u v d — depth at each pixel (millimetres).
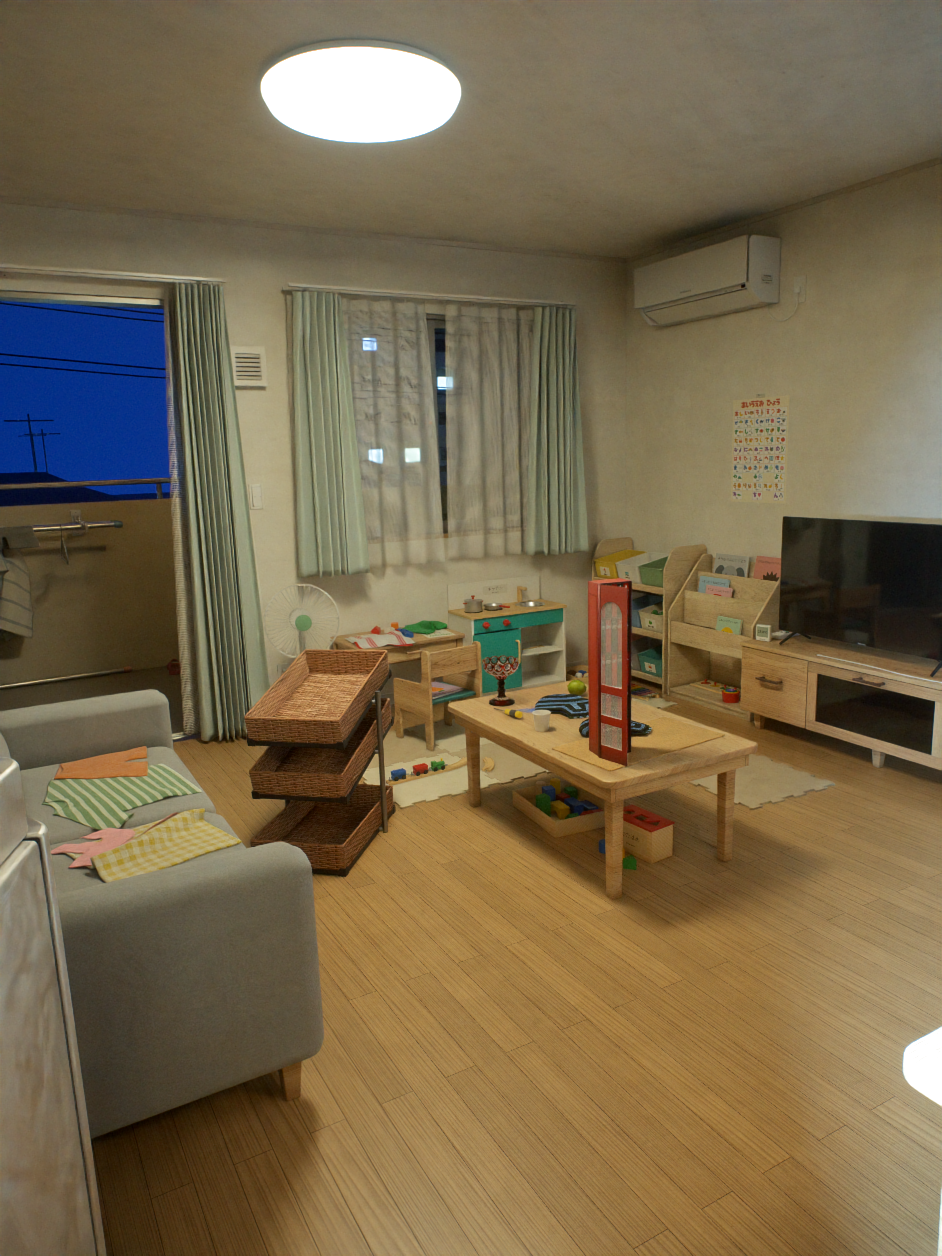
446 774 3693
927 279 3570
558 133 3074
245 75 2535
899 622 3567
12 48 2328
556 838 3064
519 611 4781
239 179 3460
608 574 5134
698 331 4695
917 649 3513
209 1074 1687
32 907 1018
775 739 4026
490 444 4828
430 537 4690
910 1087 1828
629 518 5383
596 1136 1724
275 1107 1829
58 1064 1070
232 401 4045
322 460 4240
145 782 2576
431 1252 1484
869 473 3911
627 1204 1566
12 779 1019
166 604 5839
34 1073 995
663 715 3086
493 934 2463
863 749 3857
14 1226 920
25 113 2754
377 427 4488
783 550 4036
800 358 4152
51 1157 1030
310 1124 1779
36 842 1070
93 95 2637
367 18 2230
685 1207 1556
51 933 1094
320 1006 1805
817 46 2467
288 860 1722
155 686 5361
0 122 2819
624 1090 1845
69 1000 1121
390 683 4795
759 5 2228
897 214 3646
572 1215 1547
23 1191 947
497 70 2555
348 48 2316
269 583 4376
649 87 2709
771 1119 1753
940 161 3453
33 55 2371
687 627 4607
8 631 5239
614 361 5188
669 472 5025
